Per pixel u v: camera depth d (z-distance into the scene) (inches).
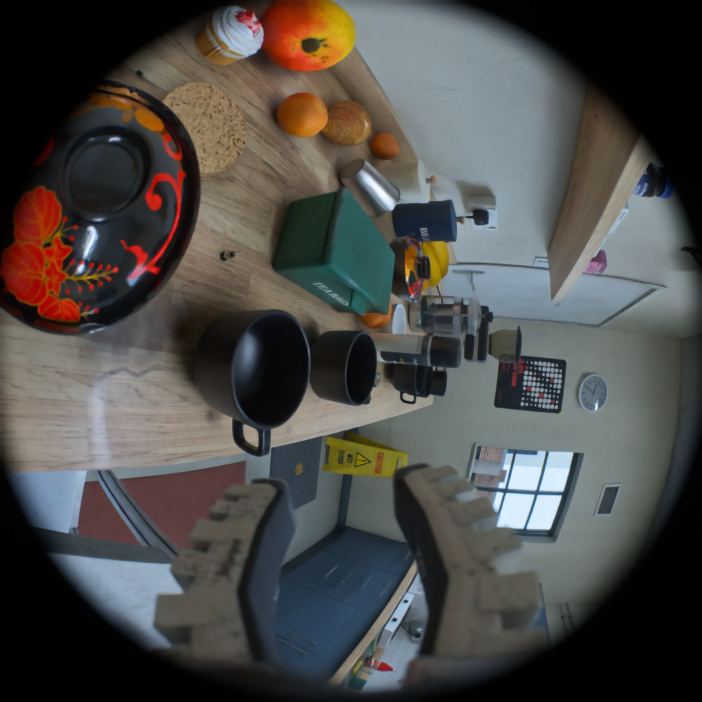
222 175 8.32
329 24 5.72
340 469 84.13
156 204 3.96
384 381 24.02
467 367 85.10
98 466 5.12
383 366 23.54
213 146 6.93
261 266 10.87
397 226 23.53
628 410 55.94
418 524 2.41
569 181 18.01
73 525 17.59
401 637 51.49
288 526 3.16
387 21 8.23
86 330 3.45
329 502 90.84
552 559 58.25
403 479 3.34
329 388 12.82
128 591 7.35
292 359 10.10
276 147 10.39
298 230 11.07
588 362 66.07
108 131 2.34
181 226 5.15
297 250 10.84
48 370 3.96
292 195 11.92
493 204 25.68
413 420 90.75
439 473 3.18
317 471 82.53
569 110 10.51
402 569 66.77
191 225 5.32
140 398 6.68
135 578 8.06
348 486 97.02
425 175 18.27
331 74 12.82
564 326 71.33
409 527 2.80
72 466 4.33
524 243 34.29
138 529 13.33
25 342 3.32
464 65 10.61
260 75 8.15
